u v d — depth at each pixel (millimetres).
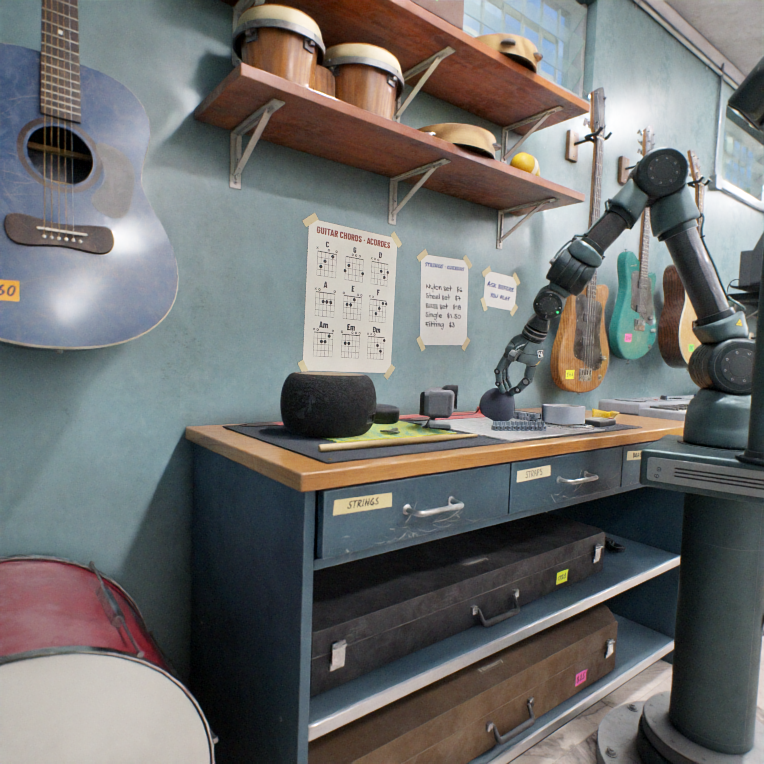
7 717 699
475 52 1386
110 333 943
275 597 919
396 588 1130
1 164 846
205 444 1129
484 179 1532
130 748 800
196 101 1205
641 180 1174
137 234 971
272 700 931
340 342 1487
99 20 1078
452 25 1315
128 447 1168
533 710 1311
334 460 891
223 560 1107
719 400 1160
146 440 1190
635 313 2239
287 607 885
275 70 1104
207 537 1180
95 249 921
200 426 1241
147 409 1187
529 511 1198
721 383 1157
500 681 1232
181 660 1274
